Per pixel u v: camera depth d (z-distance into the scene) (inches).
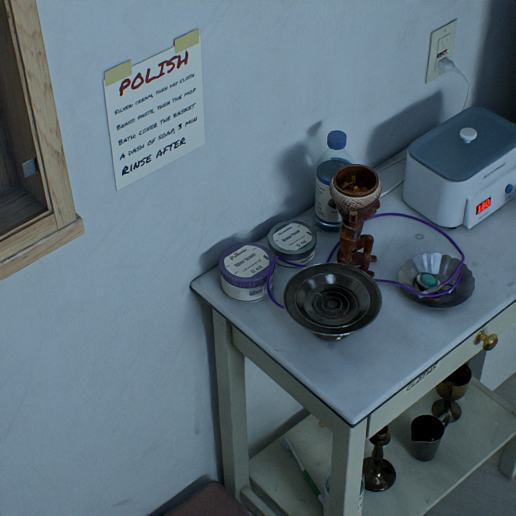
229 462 85.99
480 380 101.34
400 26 72.54
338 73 70.58
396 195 77.67
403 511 86.20
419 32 74.54
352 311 66.75
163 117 61.03
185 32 58.62
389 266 72.53
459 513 96.13
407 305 69.96
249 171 69.74
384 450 90.44
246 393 85.93
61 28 52.50
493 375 103.12
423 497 87.11
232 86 63.87
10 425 67.03
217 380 79.28
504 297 70.37
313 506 86.63
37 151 49.17
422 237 74.51
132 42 56.30
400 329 68.49
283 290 71.04
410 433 91.65
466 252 73.40
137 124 59.86
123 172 61.25
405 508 86.40
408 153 73.84
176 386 78.04
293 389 70.88
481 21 79.45
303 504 86.78
